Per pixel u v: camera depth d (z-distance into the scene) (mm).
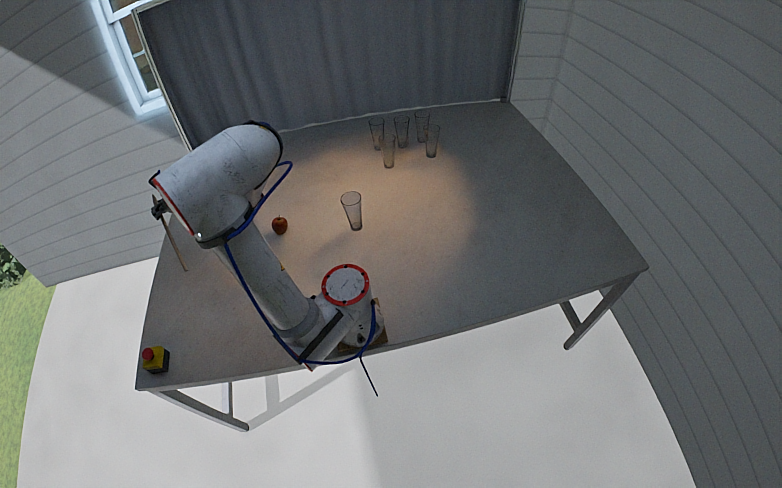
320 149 1508
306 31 1283
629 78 1312
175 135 1508
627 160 1486
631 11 1139
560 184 1349
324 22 1269
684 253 1236
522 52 1698
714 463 1026
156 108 1346
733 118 848
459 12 1387
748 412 880
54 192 1379
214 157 452
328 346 719
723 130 909
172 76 1201
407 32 1414
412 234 1168
